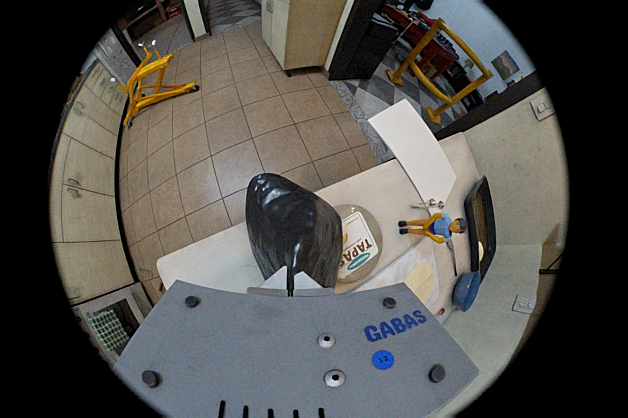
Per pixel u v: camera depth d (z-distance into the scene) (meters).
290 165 1.057
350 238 0.237
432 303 0.271
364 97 1.272
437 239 0.196
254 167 1.015
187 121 0.970
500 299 0.163
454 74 1.778
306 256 0.113
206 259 0.224
